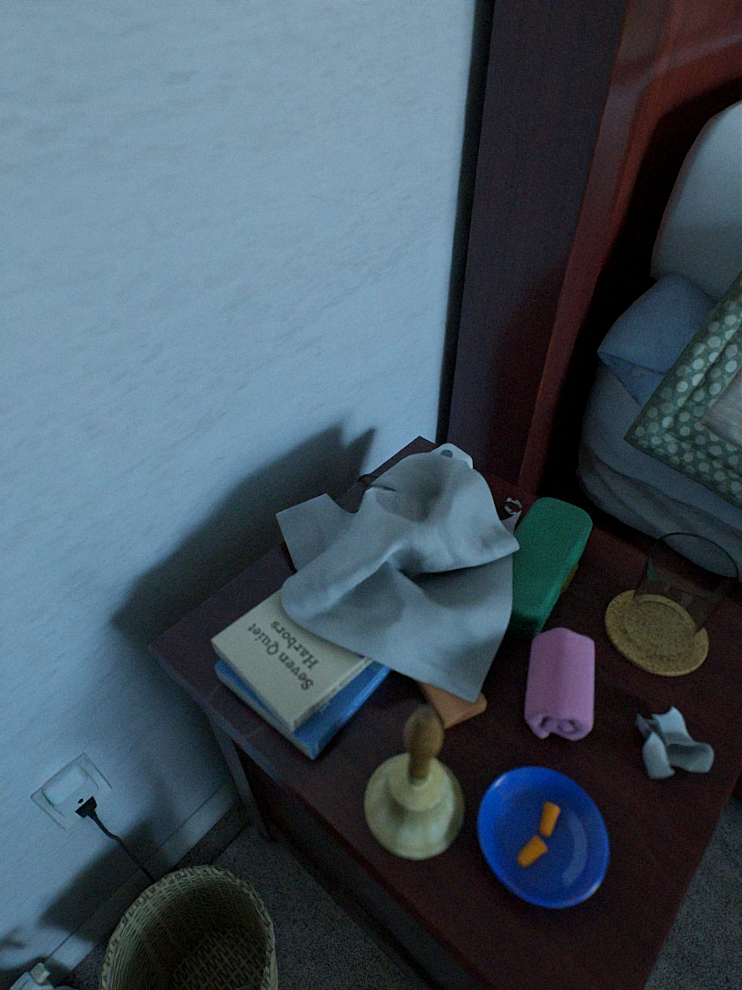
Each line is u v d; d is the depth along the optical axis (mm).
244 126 521
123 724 786
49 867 810
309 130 573
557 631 574
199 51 464
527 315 820
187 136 487
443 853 491
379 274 751
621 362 892
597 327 1006
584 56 615
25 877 781
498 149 724
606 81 614
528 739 556
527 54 649
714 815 511
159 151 476
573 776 533
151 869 1011
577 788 504
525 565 629
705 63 830
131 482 609
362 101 605
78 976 960
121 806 873
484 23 684
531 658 579
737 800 1147
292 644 574
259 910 821
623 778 532
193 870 851
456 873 481
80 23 398
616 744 553
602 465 1018
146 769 877
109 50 418
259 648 571
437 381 991
